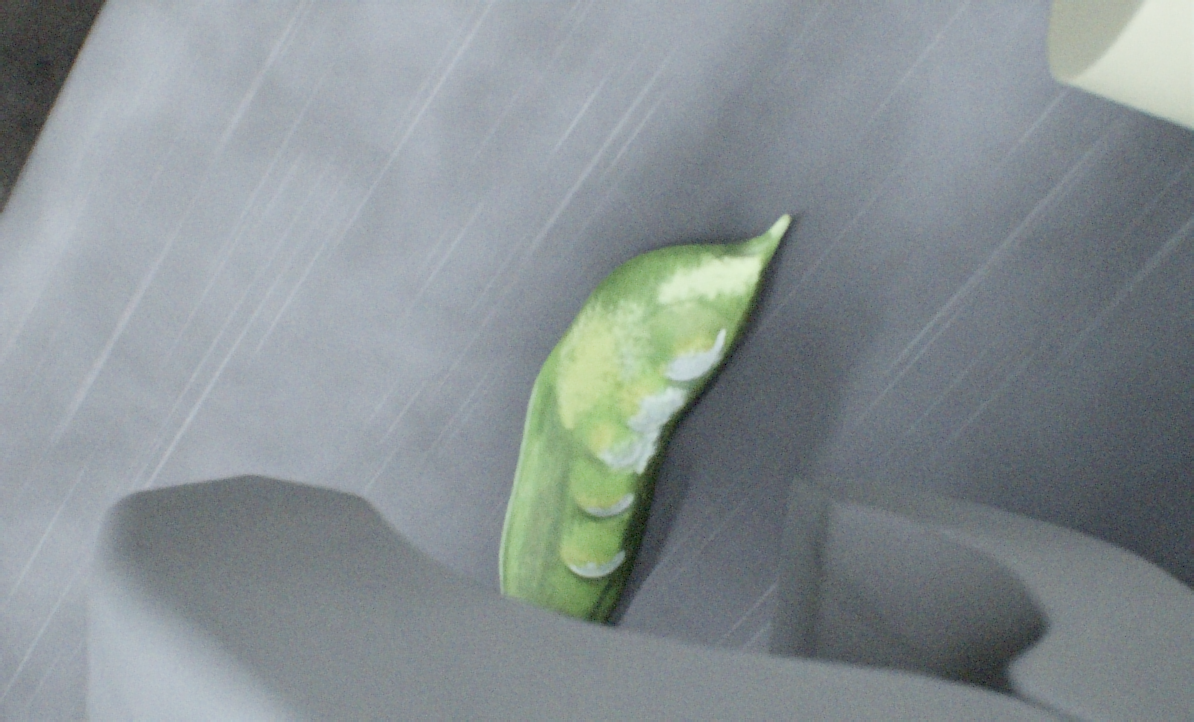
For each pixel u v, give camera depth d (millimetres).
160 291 215
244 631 109
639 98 190
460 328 210
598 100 191
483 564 228
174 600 115
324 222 206
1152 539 208
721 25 184
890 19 180
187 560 126
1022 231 190
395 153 199
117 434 228
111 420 227
